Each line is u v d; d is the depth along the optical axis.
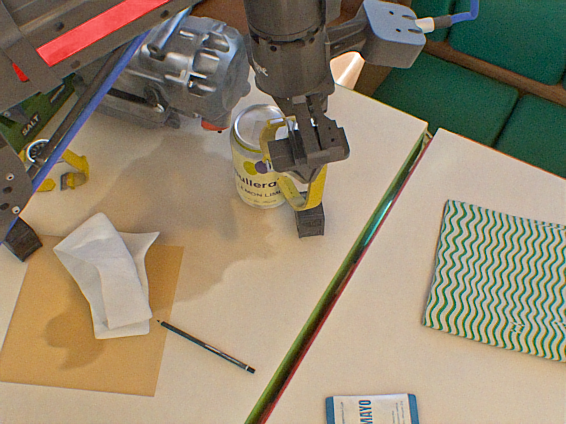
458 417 0.735
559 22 1.182
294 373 0.761
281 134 0.768
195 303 0.802
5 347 0.779
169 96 0.832
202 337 0.782
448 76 1.347
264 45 0.550
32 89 0.424
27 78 0.417
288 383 0.756
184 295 0.807
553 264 0.815
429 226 0.847
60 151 0.520
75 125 0.518
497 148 1.253
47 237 0.846
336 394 0.749
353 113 0.932
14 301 0.806
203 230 0.848
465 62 1.485
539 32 1.214
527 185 0.874
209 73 0.800
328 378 0.757
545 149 1.252
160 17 0.446
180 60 0.800
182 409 0.743
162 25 0.804
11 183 0.442
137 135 0.919
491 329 0.769
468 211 0.852
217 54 0.797
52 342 0.781
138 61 0.821
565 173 1.222
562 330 0.763
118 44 0.441
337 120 0.927
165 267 0.824
